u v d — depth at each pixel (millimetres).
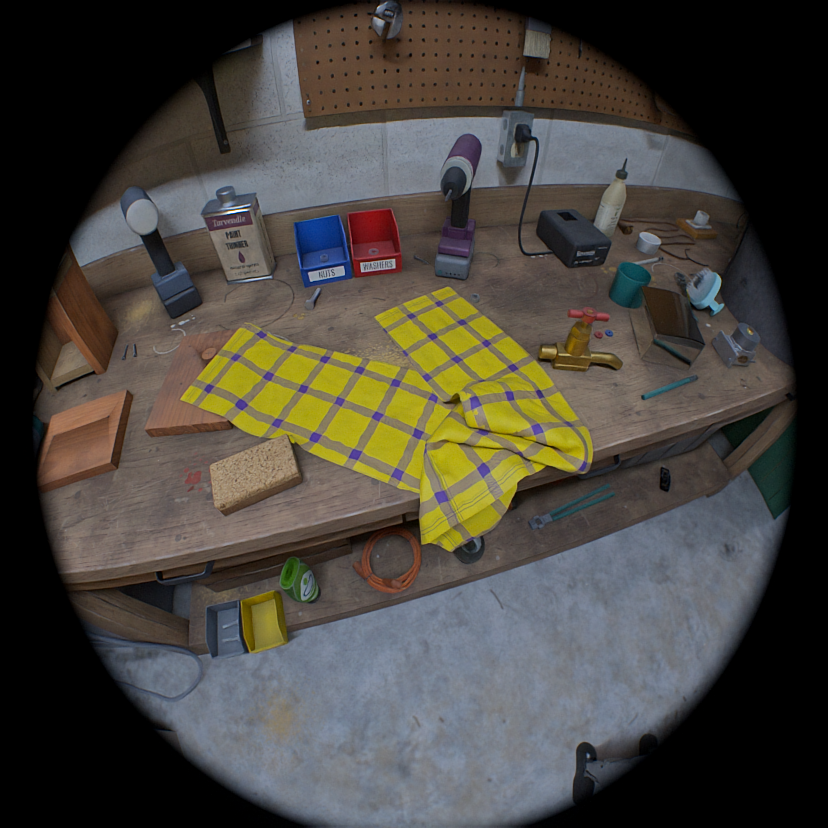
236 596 1015
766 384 556
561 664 1058
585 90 647
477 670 1056
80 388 547
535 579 1221
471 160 541
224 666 1044
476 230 849
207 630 896
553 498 1210
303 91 554
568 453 461
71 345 573
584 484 1241
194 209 667
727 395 537
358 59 540
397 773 890
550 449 465
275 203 711
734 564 1208
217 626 957
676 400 529
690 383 552
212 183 642
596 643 1089
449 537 502
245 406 507
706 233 883
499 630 1126
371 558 1093
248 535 405
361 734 951
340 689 1023
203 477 450
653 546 1276
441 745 935
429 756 918
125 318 662
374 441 481
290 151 645
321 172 692
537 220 879
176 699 957
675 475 1255
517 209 843
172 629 872
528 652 1083
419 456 467
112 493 431
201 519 415
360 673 1051
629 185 862
